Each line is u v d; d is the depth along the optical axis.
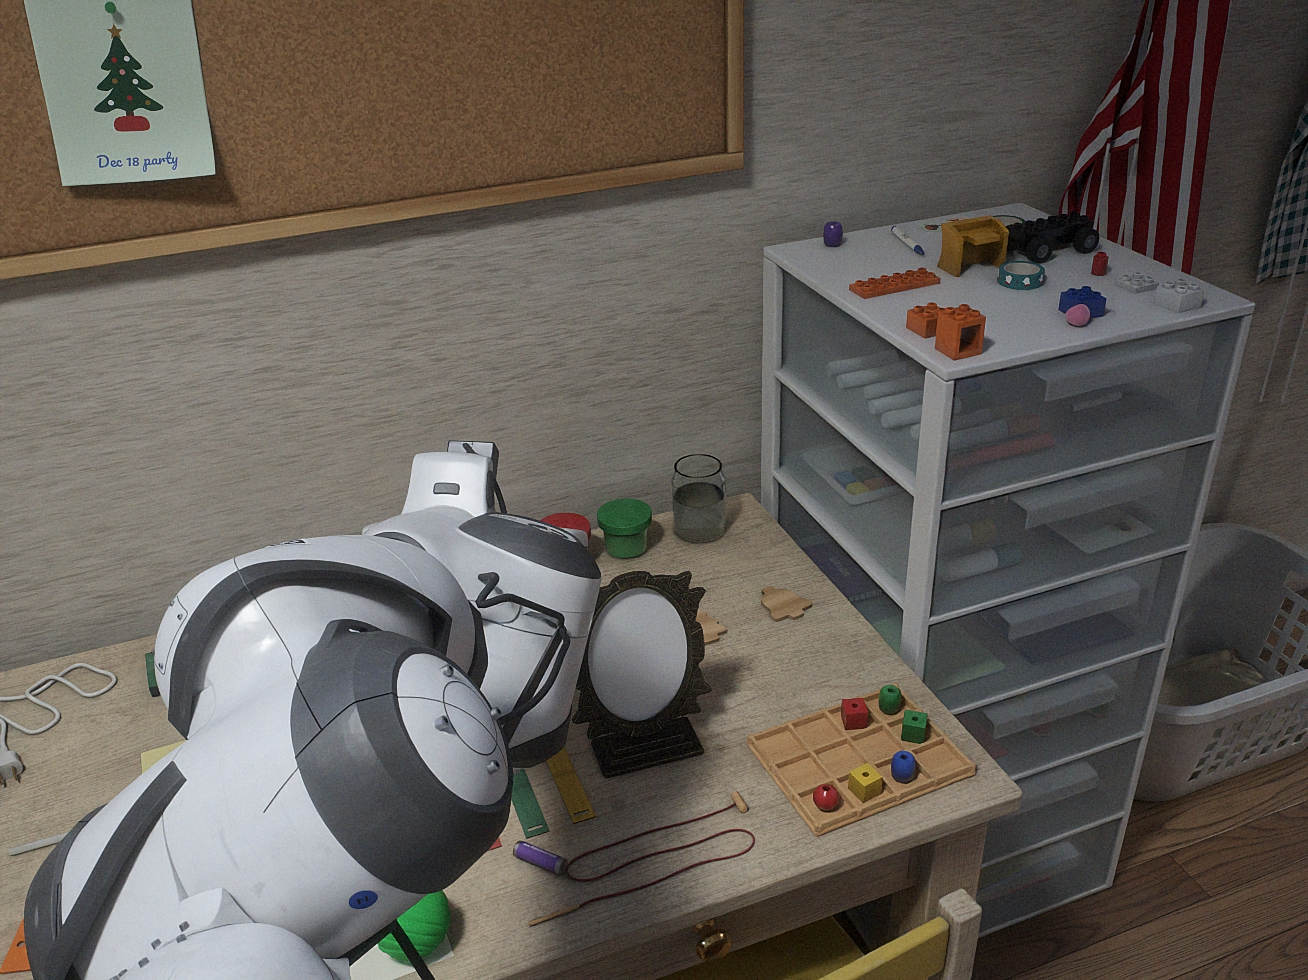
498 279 1.323
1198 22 1.395
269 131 1.147
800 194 1.412
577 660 0.848
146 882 0.434
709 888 0.990
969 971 1.004
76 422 1.227
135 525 1.306
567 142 1.261
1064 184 1.550
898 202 1.468
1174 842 1.691
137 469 1.276
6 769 1.135
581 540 1.021
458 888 1.001
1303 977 1.494
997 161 1.493
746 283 1.444
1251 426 1.929
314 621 0.518
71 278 1.158
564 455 1.468
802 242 1.385
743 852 1.019
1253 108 1.605
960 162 1.474
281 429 1.314
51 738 1.187
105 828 0.459
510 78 1.207
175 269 1.190
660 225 1.364
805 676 1.222
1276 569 1.930
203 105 1.114
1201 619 2.020
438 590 0.615
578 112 1.250
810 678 1.219
